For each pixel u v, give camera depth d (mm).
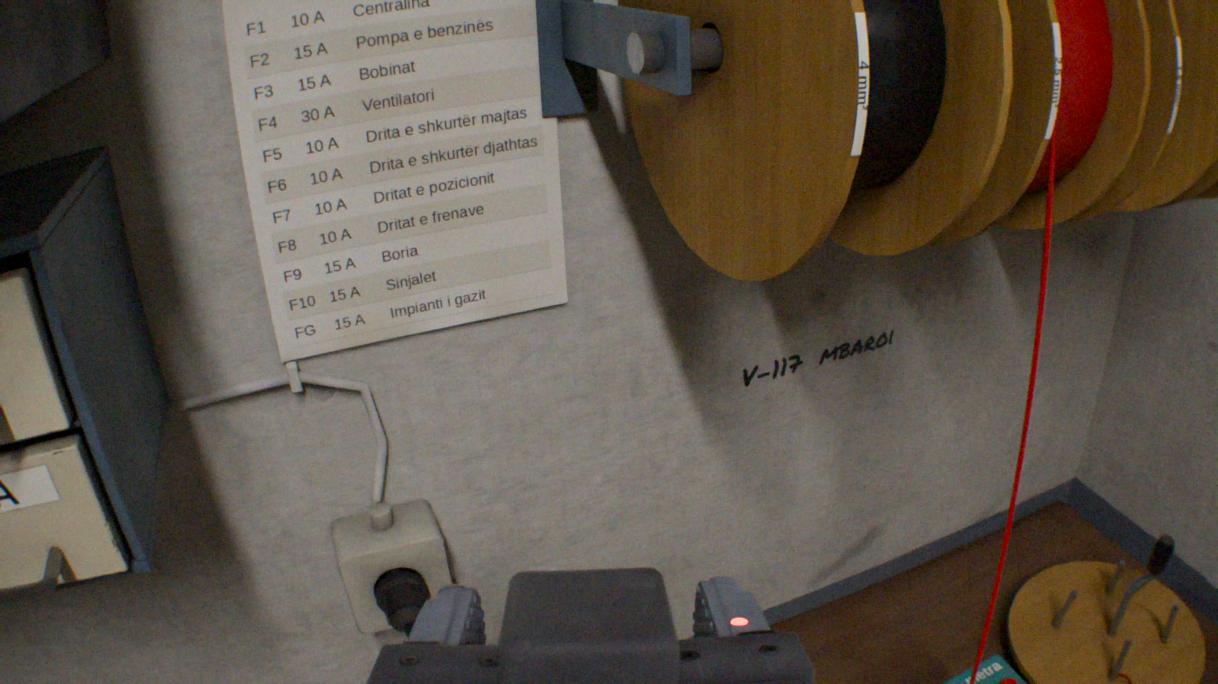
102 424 356
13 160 432
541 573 172
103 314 396
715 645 183
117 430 382
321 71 490
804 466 807
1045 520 1004
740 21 391
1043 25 356
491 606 734
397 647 182
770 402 754
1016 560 944
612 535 751
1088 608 814
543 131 565
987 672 618
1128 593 743
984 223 436
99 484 357
